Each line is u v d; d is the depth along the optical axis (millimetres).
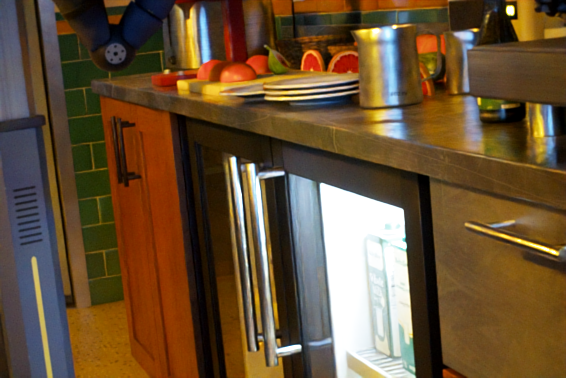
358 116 1600
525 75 1141
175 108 2311
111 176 3209
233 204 1934
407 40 1666
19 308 1877
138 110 2745
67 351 1940
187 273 2518
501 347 1207
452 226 1274
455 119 1459
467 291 1263
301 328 1895
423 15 2514
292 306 1910
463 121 1430
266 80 2222
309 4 3153
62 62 4208
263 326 1874
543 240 1097
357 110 1682
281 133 1716
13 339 1889
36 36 4208
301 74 2296
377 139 1384
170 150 2492
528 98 1142
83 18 2201
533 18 1913
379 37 1658
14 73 1850
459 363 1307
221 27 2936
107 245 4349
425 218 1396
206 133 2262
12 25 1841
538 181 1052
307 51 2541
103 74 4261
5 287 1875
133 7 2242
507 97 1182
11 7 1837
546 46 1137
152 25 2250
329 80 1926
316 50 2742
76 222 4297
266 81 2088
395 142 1336
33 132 1863
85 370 3574
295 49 2765
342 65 2343
